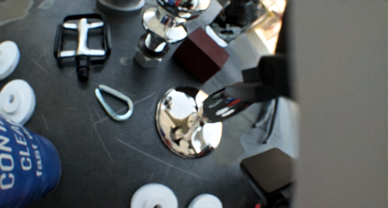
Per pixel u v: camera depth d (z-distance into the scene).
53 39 0.142
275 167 0.076
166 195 0.154
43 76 0.125
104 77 0.174
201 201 0.173
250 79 0.070
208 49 0.230
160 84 0.219
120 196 0.135
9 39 0.094
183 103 0.208
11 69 0.093
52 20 0.145
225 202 0.202
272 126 0.323
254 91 0.052
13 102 0.083
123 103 0.178
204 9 0.132
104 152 0.144
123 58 0.199
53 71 0.135
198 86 0.260
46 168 0.073
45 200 0.083
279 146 0.340
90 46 0.175
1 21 0.082
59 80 0.137
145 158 0.169
